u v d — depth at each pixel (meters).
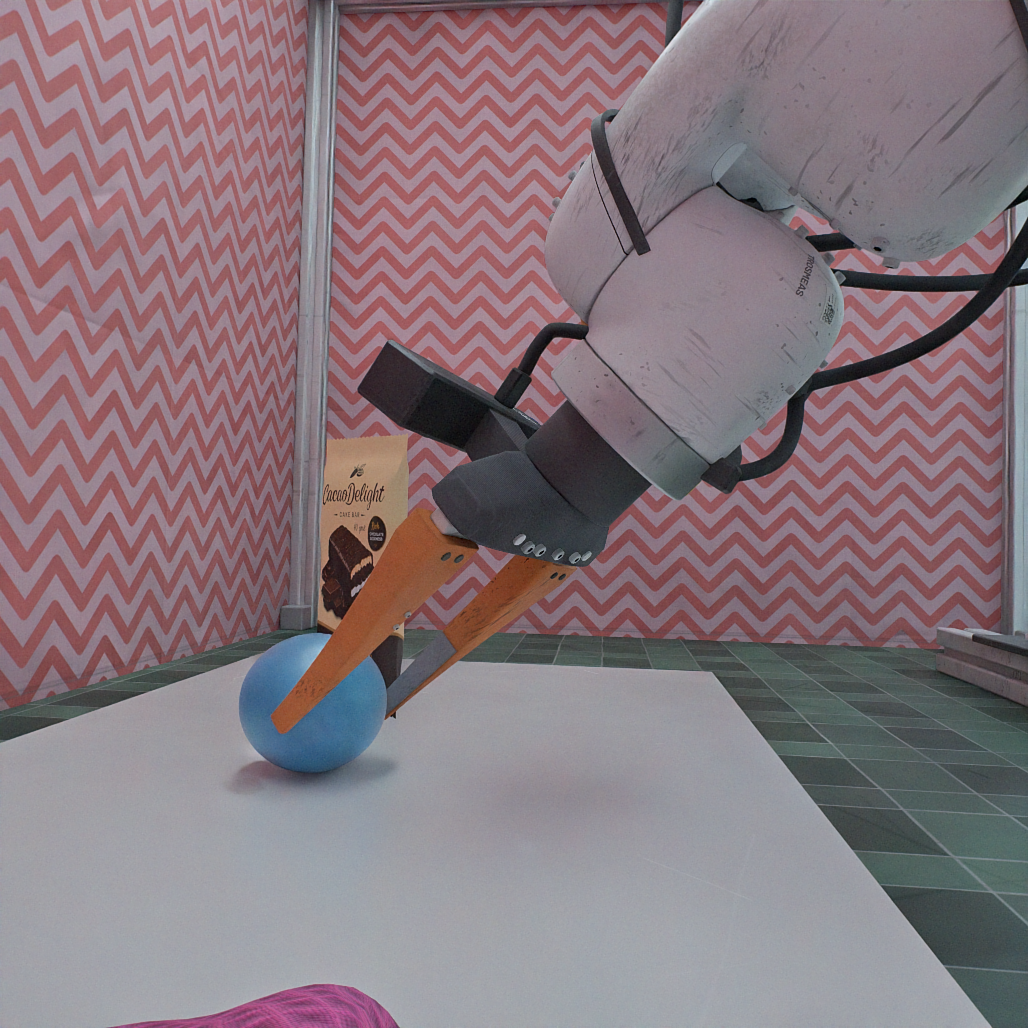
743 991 0.224
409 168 1.052
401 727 0.514
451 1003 0.215
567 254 0.342
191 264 0.764
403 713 0.553
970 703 0.644
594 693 0.640
